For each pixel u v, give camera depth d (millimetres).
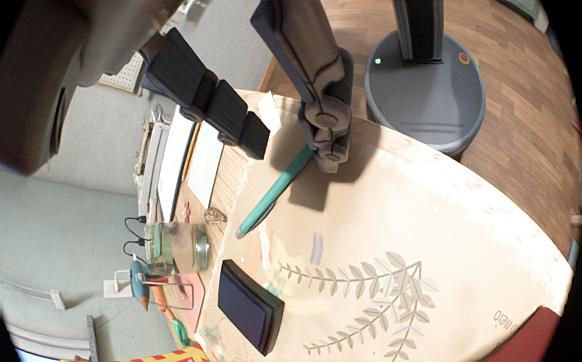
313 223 139
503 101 300
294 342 132
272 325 137
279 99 181
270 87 1332
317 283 129
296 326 134
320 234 134
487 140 394
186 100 69
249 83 1246
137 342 298
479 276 52
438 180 83
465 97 329
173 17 671
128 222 703
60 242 289
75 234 386
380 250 103
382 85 542
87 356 146
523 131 218
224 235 217
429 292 75
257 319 141
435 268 76
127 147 795
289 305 142
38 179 297
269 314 136
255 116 113
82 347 149
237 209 204
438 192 82
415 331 74
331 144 75
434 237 80
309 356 120
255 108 206
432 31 296
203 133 293
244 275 176
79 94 442
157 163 600
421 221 87
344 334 106
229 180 222
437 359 55
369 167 115
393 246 97
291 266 147
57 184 432
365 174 116
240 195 203
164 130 576
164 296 430
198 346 250
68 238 339
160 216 474
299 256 143
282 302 144
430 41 334
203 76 76
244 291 160
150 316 408
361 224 114
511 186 289
